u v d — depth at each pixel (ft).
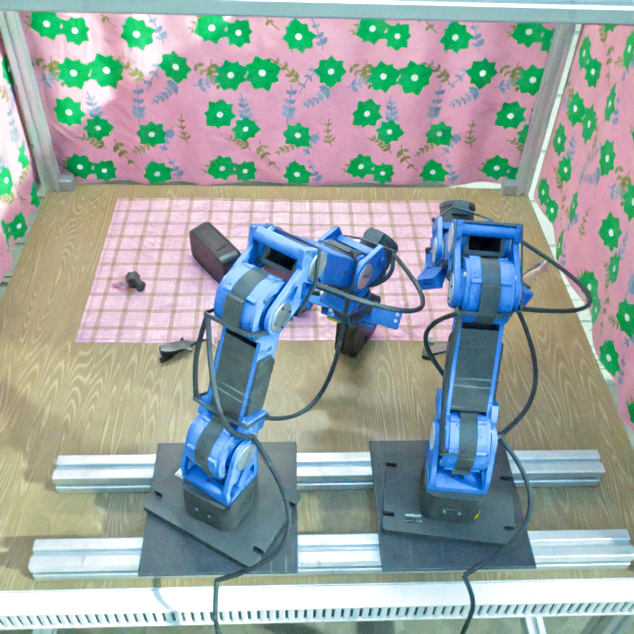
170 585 3.123
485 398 2.929
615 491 3.551
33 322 4.228
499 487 3.329
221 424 2.869
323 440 3.703
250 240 2.706
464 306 2.721
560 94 5.190
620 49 4.015
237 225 4.965
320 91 4.830
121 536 3.279
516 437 3.764
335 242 3.199
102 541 3.115
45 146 4.912
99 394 3.862
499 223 2.796
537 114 4.894
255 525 3.143
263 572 3.024
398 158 5.245
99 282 4.494
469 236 3.108
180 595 3.103
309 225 4.997
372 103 4.964
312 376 4.011
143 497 3.426
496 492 3.309
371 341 4.223
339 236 3.338
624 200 3.966
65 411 3.772
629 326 3.853
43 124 4.818
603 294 4.245
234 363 2.776
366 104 4.966
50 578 3.097
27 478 3.476
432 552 3.116
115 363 4.024
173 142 5.106
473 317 2.756
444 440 2.881
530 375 4.079
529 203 5.295
